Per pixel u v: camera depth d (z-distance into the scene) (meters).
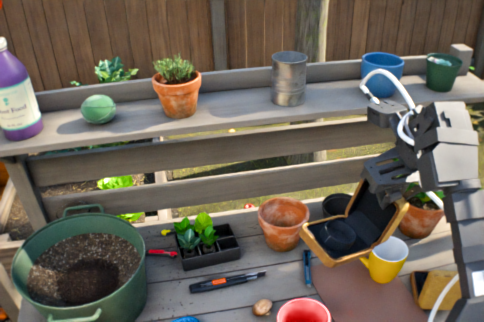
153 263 1.113
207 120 0.912
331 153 3.044
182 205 1.208
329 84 1.056
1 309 1.862
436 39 3.654
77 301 0.908
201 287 1.029
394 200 0.611
